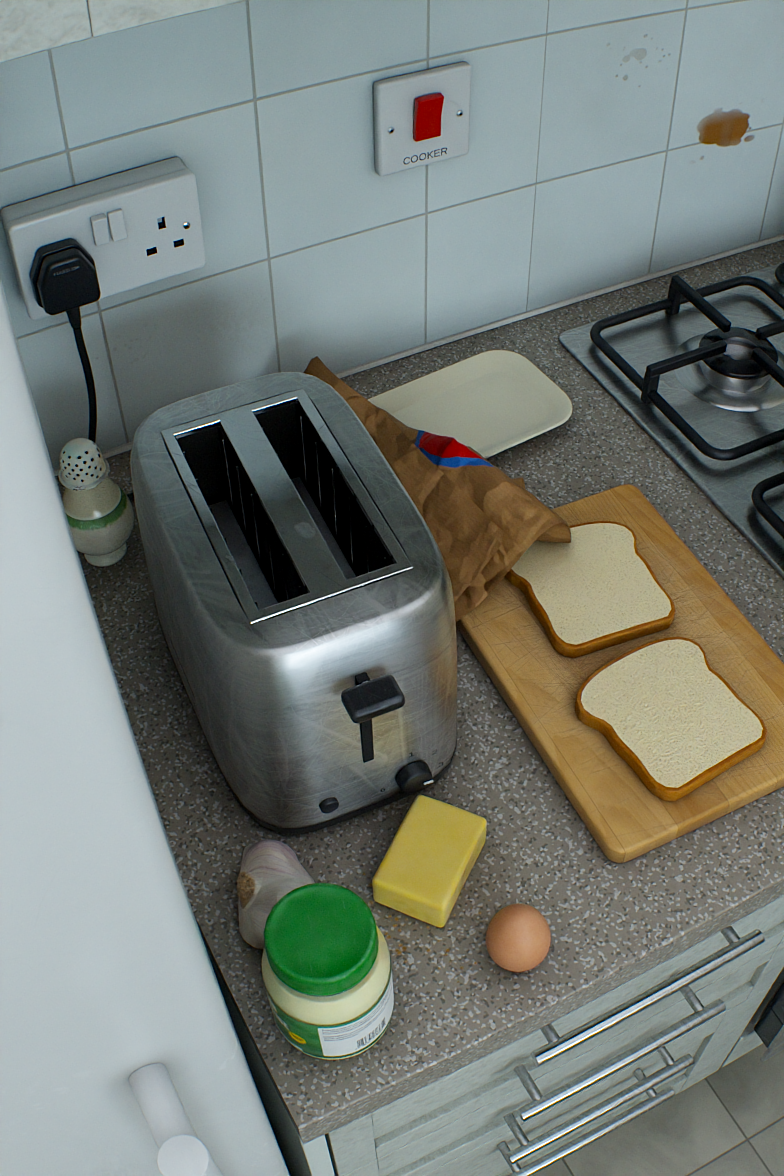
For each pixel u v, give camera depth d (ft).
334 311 3.609
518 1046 3.072
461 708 2.981
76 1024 1.493
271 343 3.578
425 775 2.683
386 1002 2.327
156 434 2.697
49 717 1.066
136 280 3.060
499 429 3.603
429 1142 3.376
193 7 1.701
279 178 3.192
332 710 2.435
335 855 2.717
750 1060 5.282
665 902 2.641
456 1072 2.981
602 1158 4.999
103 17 1.645
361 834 2.753
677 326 3.942
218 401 2.770
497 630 3.064
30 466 0.876
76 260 2.833
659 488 3.478
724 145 3.881
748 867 2.695
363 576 2.424
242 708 2.403
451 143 3.331
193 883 2.666
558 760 2.815
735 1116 5.109
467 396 3.699
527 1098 3.639
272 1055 2.409
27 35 1.606
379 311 3.693
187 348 3.441
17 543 0.911
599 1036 3.399
